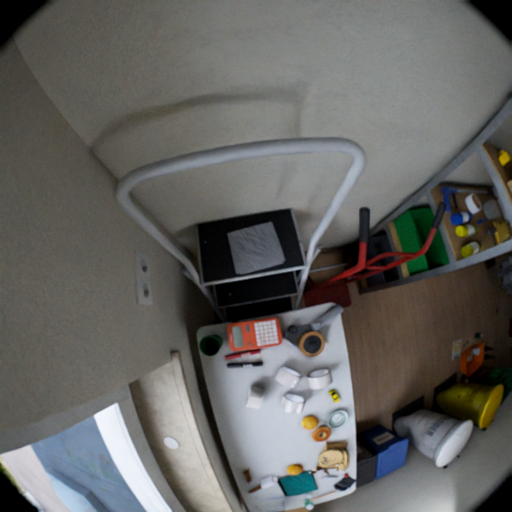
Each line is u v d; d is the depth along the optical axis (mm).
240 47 210
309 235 1221
